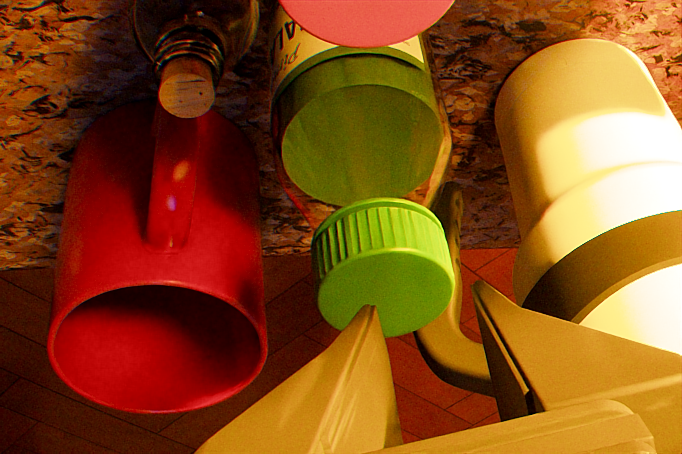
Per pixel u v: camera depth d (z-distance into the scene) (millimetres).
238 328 351
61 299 279
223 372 344
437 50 358
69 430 1884
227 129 345
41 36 290
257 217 345
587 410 108
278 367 1944
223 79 335
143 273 279
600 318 282
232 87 339
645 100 355
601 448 97
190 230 299
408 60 268
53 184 343
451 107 383
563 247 303
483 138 403
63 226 306
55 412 1820
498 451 104
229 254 308
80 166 316
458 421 2345
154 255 284
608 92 350
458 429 2377
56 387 1759
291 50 267
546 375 121
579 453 97
